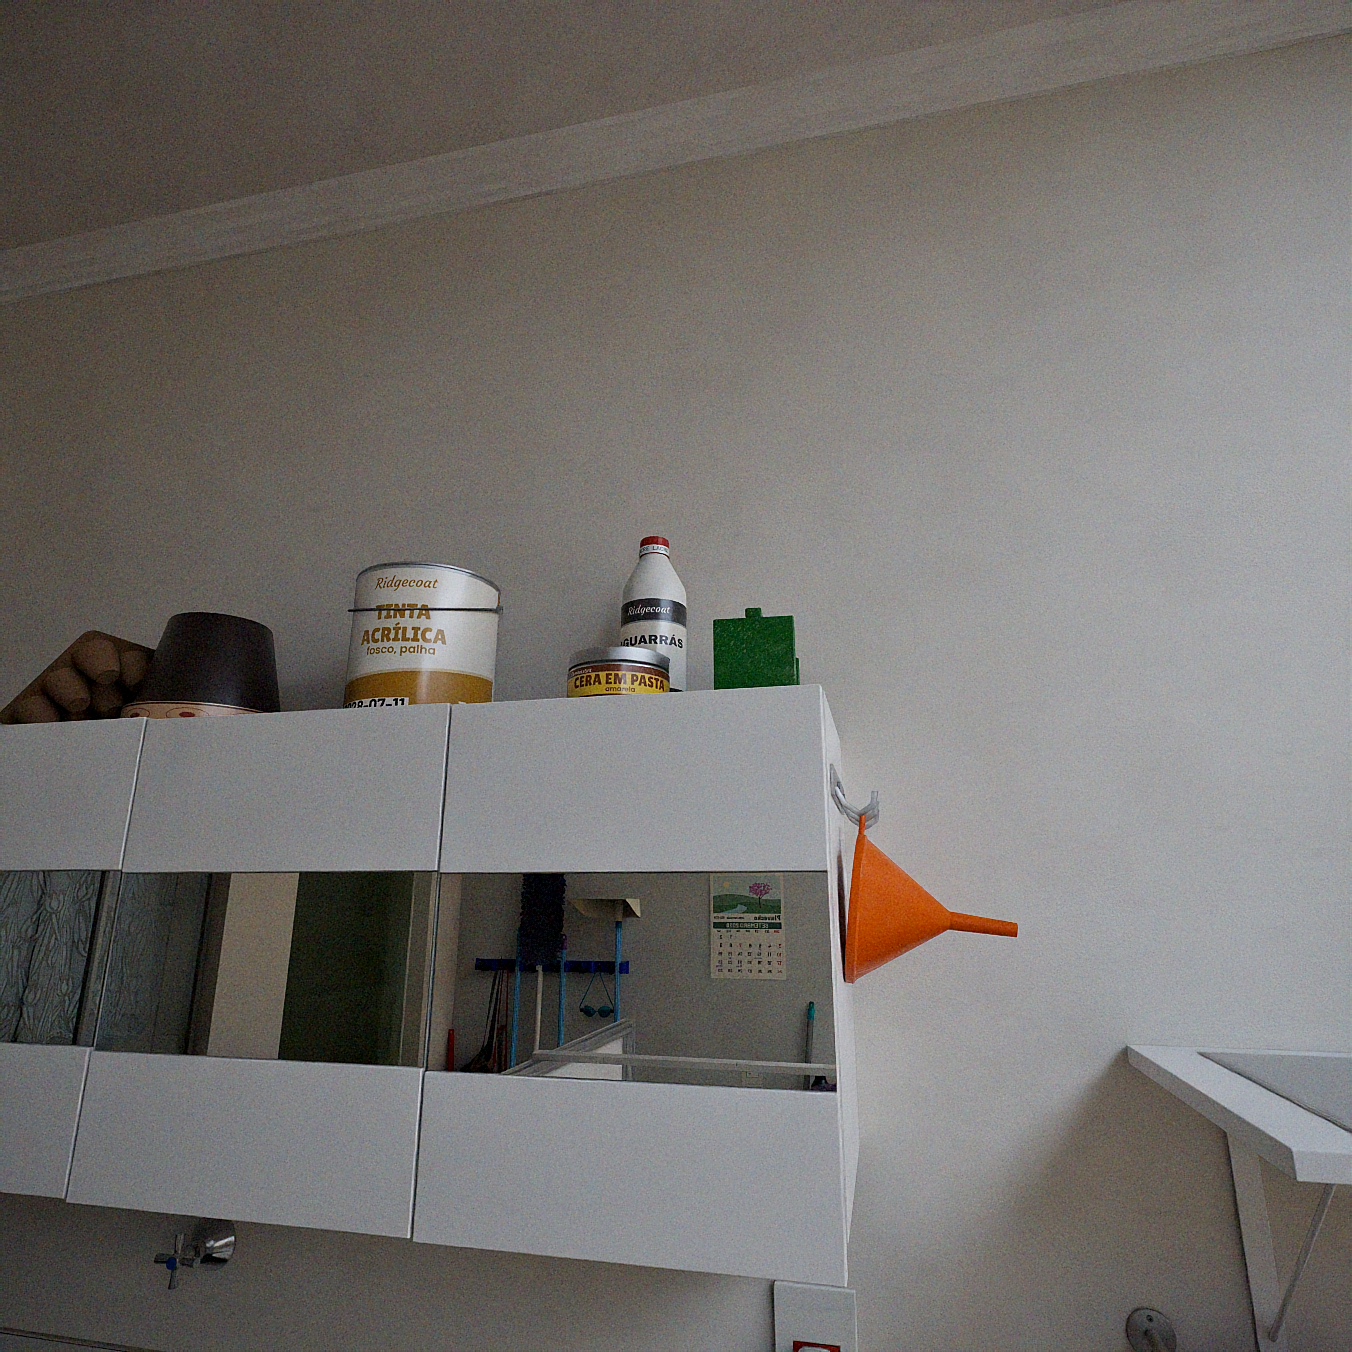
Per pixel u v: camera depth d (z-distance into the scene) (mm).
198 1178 730
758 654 804
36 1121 781
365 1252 954
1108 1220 799
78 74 1163
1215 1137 796
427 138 1262
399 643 911
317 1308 951
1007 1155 832
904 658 980
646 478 1123
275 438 1296
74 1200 752
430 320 1282
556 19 1090
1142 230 1046
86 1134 766
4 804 884
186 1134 743
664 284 1196
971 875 904
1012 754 926
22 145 1274
